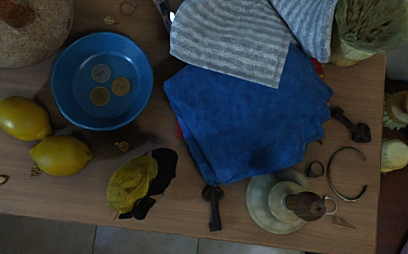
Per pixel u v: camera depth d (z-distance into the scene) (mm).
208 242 1236
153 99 489
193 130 426
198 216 468
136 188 336
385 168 743
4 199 470
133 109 473
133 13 506
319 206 315
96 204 469
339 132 484
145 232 1239
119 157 478
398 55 721
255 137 425
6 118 437
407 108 722
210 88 423
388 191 799
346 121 477
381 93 492
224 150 424
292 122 425
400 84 833
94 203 470
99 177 474
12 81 491
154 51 498
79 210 468
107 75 486
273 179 447
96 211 468
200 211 469
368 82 494
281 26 453
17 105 441
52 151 431
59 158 430
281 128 423
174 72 494
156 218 467
